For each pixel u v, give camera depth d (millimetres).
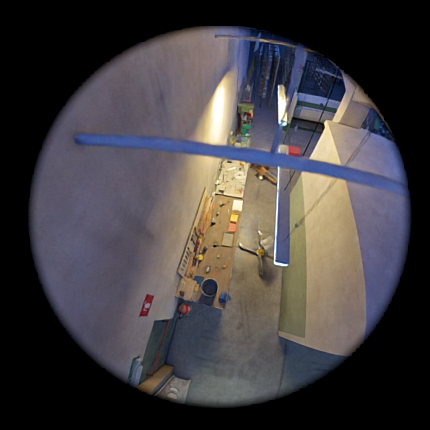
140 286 1302
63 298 603
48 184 494
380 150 2383
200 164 2402
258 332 3337
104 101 646
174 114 1326
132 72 748
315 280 2374
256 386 2794
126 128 835
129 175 949
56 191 533
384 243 1555
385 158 2283
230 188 4155
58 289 577
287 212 1586
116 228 920
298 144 6494
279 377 2866
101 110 647
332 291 1896
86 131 604
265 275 3951
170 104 1223
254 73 10802
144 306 1417
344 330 1481
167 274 1883
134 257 1156
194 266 2815
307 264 2758
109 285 922
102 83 597
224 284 3013
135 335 1308
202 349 3177
